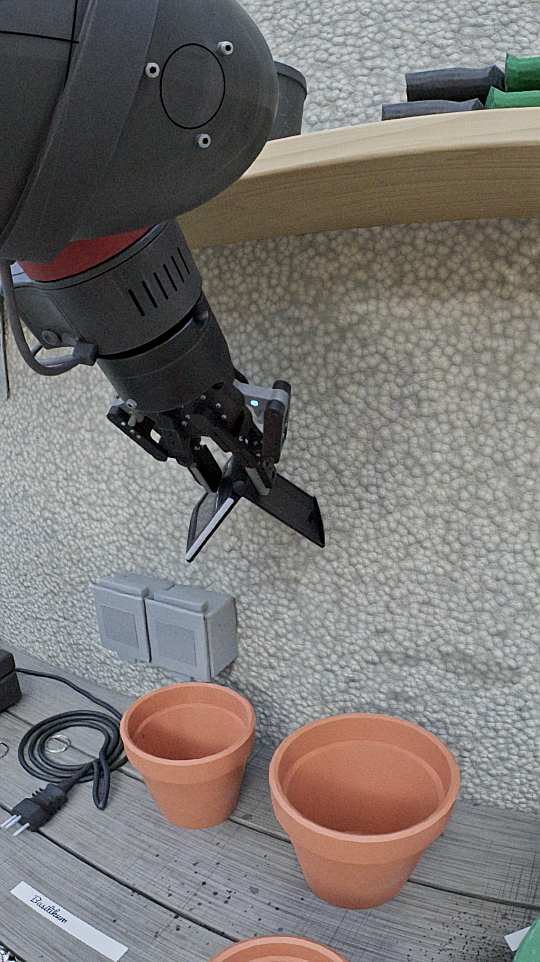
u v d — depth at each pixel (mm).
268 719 587
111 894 384
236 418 359
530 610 424
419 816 399
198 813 450
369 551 484
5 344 660
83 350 280
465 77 243
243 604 566
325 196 321
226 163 135
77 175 99
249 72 120
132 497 607
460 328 403
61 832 450
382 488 465
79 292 250
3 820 457
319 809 435
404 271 413
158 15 92
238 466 412
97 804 483
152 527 602
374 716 442
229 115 122
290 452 499
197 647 529
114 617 578
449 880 385
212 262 493
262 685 580
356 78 388
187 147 119
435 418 429
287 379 484
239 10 114
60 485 663
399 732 433
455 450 427
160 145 112
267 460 379
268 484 418
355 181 288
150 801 498
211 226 399
